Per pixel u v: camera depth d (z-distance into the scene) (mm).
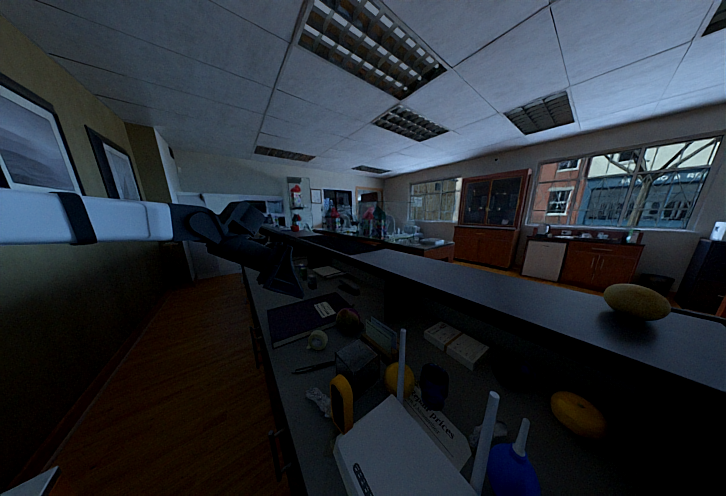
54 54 1362
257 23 1150
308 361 482
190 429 1038
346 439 288
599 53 1396
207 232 296
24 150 1040
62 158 1283
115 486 823
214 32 1203
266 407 1152
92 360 1267
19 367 871
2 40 1064
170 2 1030
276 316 652
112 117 2093
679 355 223
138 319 1882
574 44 1319
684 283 2332
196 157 3531
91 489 815
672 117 2317
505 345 503
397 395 350
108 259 1606
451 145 3312
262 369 1432
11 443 798
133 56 1379
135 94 1815
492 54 1397
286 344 543
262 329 617
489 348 521
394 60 1501
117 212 220
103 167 1730
